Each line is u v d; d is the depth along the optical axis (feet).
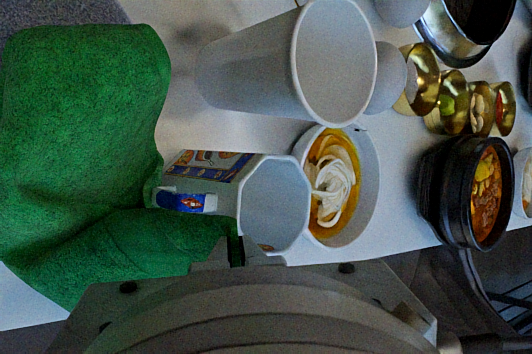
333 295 0.294
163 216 0.887
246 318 0.252
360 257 1.852
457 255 3.846
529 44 2.907
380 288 0.522
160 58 0.930
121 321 0.332
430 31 2.032
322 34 1.179
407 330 0.292
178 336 0.246
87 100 0.852
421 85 1.985
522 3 2.790
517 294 9.991
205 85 1.246
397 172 1.986
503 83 2.394
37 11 0.898
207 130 1.317
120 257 0.897
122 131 0.941
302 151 1.419
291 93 0.993
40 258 0.937
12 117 0.786
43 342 1.921
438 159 2.039
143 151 1.123
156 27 1.190
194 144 1.291
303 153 1.409
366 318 0.275
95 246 0.901
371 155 1.674
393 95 1.580
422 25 2.011
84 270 0.906
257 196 1.252
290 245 1.093
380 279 0.545
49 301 1.062
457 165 1.971
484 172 2.043
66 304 0.953
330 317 0.262
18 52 0.803
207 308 0.269
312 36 1.199
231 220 0.834
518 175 2.646
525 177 2.819
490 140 2.000
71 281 0.913
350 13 1.087
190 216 0.878
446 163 1.990
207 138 1.319
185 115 1.266
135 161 1.092
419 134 2.082
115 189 1.070
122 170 1.040
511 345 0.493
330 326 0.250
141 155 1.119
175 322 0.263
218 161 1.096
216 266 0.629
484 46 2.242
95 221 1.031
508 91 2.509
